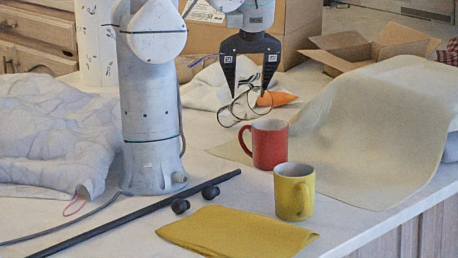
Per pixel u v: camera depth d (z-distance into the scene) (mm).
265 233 2034
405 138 2334
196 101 2767
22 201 2244
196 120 2687
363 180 2291
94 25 2903
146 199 2236
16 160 2332
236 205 2193
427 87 2404
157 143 2227
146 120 2204
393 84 2408
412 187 2244
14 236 2083
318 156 2429
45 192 2272
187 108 2776
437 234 2980
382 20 3577
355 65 2850
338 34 3103
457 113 2256
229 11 2283
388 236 2778
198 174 2355
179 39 2091
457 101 2299
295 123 2533
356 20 3584
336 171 2344
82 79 3000
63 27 4031
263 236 2030
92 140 2338
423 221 2903
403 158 2322
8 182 2332
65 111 2531
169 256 1986
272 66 2502
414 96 2337
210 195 2206
